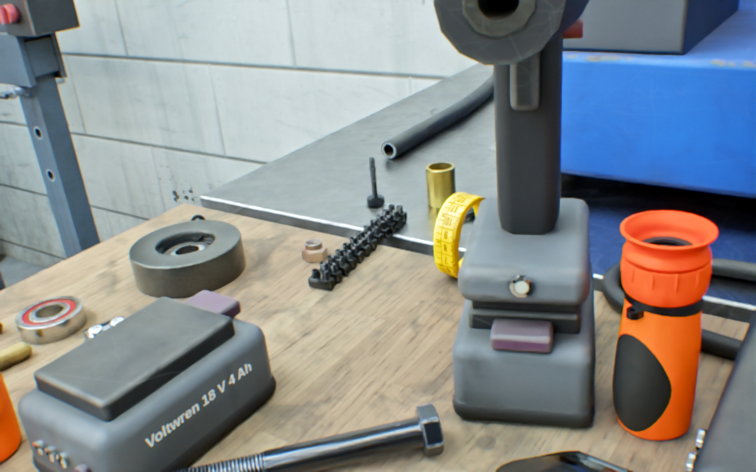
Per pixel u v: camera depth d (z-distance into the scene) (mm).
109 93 2141
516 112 377
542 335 380
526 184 397
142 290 587
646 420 381
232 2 1741
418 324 513
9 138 2553
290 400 447
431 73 1518
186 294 575
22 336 533
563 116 679
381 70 1584
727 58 590
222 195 775
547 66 362
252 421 432
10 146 2571
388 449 384
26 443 430
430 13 1464
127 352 394
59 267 646
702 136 618
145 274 574
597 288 558
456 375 405
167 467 385
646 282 352
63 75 1780
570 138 684
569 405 394
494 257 391
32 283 622
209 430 407
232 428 427
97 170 2334
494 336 384
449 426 413
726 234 598
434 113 991
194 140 2016
